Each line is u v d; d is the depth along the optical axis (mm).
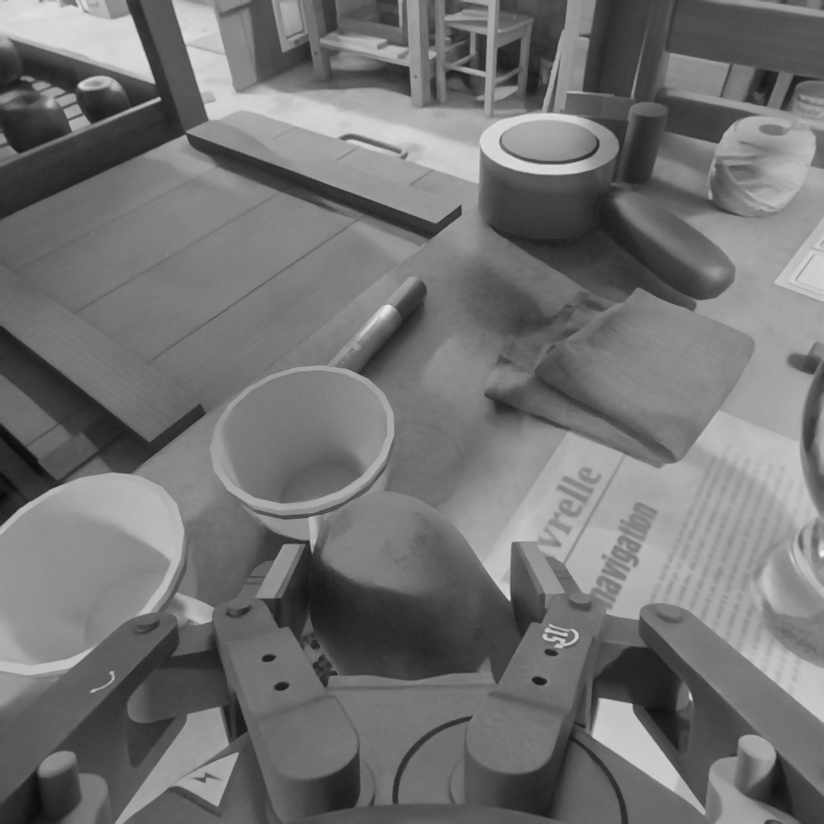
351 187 592
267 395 265
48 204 627
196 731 220
